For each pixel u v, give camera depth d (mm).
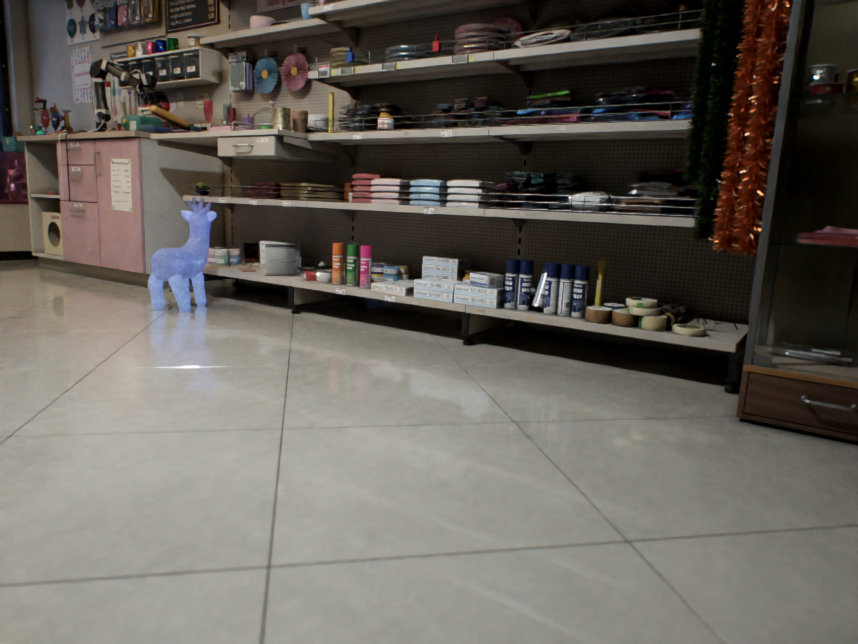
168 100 3905
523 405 1797
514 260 2409
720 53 1888
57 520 1057
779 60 1692
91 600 854
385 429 1555
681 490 1283
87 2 4605
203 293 3170
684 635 837
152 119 3883
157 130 3632
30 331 2450
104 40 4530
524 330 2930
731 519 1168
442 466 1348
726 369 2342
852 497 1286
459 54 2566
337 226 3443
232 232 3934
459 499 1199
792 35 1555
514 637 818
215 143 3495
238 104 3760
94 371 1944
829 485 1340
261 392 1808
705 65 1964
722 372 2293
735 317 2384
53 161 4417
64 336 2392
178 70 3893
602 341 2749
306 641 793
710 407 1859
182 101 4152
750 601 918
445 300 2563
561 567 984
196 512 1104
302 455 1373
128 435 1442
